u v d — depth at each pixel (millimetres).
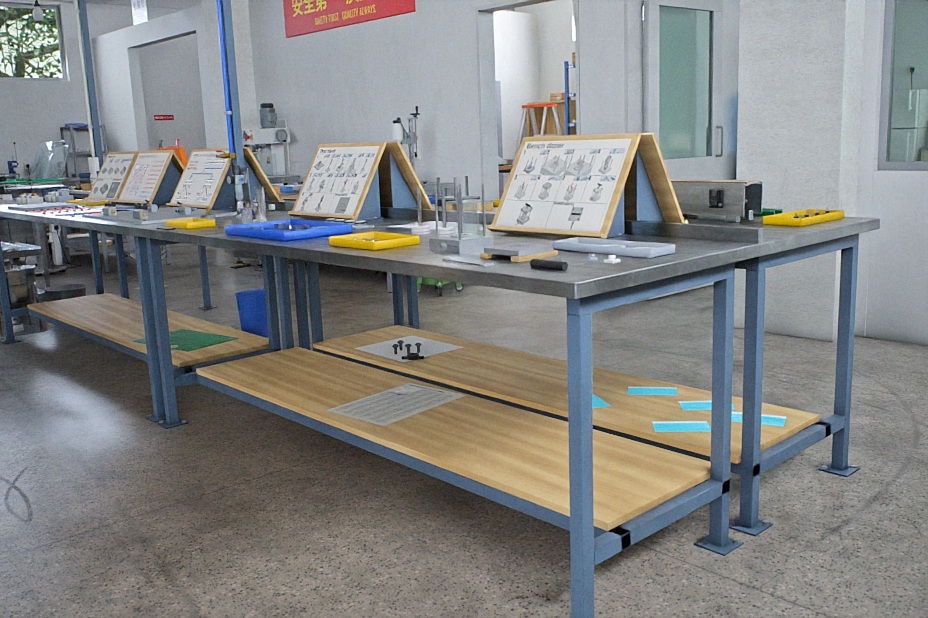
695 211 2923
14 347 5310
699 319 5348
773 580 2252
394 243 2502
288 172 8820
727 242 2346
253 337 4309
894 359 4283
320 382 3459
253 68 9002
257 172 4376
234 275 7891
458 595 2243
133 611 2221
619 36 5607
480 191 6794
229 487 3009
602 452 2589
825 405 3630
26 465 3290
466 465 2529
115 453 3387
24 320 6158
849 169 4554
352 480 3031
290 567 2425
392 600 2231
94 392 4253
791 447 2649
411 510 2768
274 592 2292
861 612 2086
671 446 2704
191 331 4494
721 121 6591
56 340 5462
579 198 2554
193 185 4397
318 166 3629
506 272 1982
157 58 12721
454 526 2643
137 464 3260
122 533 2677
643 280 1969
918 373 4031
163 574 2410
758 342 2436
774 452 2592
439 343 4032
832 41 4405
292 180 8531
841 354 2863
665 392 3147
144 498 2940
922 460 3001
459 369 3572
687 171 6066
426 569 2385
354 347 4020
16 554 2559
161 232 3301
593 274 1907
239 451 3359
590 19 5754
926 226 4413
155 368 3753
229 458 3288
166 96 12880
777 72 4647
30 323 5938
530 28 11452
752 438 2487
